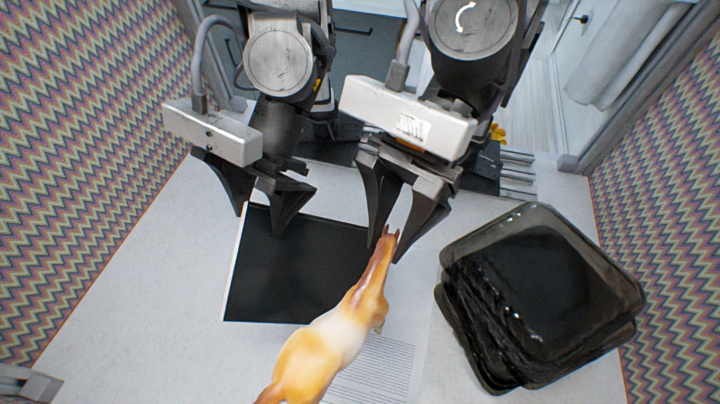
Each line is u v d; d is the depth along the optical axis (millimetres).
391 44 1356
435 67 257
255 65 279
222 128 275
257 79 280
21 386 596
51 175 610
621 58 1324
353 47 1407
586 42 1904
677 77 665
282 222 414
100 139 690
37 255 615
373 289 322
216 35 1524
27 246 595
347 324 303
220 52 1596
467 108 285
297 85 283
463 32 223
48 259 635
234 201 415
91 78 646
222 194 882
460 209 862
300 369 268
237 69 469
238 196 418
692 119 606
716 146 546
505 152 936
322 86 709
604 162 860
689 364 515
